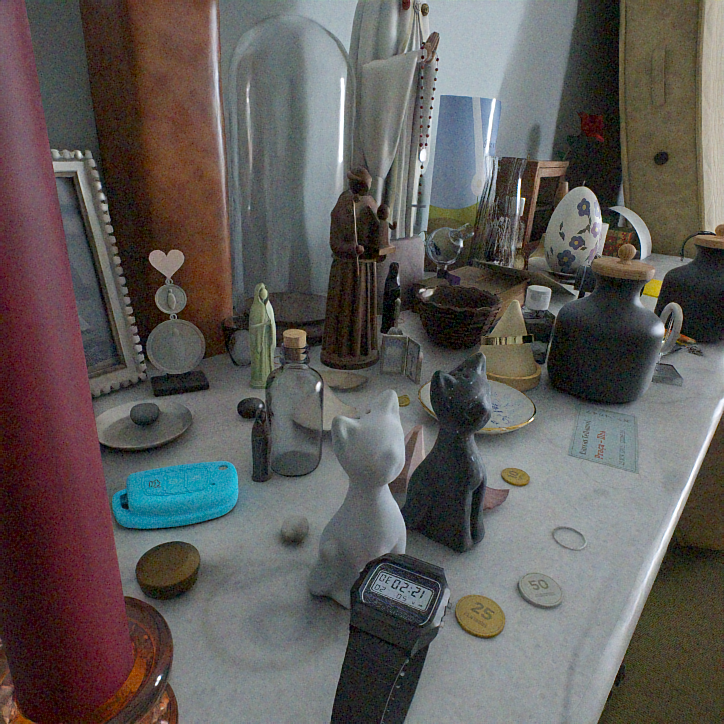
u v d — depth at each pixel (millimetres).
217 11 452
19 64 71
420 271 752
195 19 440
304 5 659
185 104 454
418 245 738
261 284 461
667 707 1077
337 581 265
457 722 220
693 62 1154
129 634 119
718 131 1338
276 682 231
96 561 101
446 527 310
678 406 508
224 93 608
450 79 940
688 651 1200
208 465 348
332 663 241
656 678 1134
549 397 510
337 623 261
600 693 237
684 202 1234
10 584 93
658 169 1247
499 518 341
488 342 525
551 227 972
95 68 453
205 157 481
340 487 361
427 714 222
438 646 252
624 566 308
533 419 467
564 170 1171
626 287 474
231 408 454
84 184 437
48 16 460
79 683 105
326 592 270
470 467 294
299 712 220
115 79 433
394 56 619
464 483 294
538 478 384
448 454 297
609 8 1400
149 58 424
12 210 73
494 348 524
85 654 104
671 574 1415
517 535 327
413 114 679
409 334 652
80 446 92
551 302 823
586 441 434
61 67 477
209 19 448
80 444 92
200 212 495
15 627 97
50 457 87
